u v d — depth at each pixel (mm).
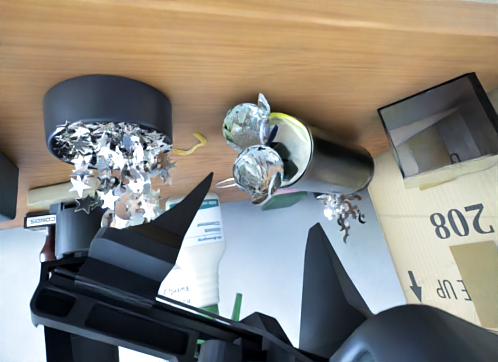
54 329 104
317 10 158
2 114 182
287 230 590
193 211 135
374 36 177
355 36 173
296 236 591
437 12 190
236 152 320
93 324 99
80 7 123
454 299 345
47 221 390
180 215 129
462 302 336
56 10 123
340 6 164
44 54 143
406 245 405
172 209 129
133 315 104
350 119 291
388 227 435
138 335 103
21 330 423
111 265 102
